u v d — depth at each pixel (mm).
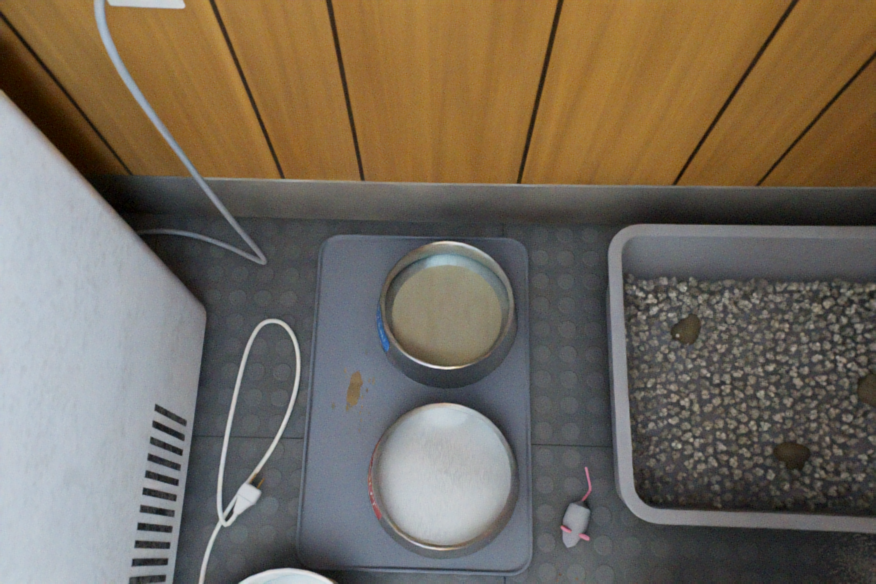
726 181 899
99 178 933
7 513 514
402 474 902
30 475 541
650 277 970
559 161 862
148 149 865
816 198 932
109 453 667
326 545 885
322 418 930
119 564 695
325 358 953
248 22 654
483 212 987
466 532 881
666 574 875
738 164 861
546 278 985
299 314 975
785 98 741
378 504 833
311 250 1002
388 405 933
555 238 1002
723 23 641
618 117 776
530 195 939
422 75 716
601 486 905
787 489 885
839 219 985
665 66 696
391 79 724
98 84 749
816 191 915
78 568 617
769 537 886
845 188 909
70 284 590
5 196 503
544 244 1000
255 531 895
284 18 647
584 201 951
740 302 944
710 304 966
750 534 887
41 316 549
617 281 854
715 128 792
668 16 634
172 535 831
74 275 596
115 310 671
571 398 937
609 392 939
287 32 664
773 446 912
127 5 637
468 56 688
